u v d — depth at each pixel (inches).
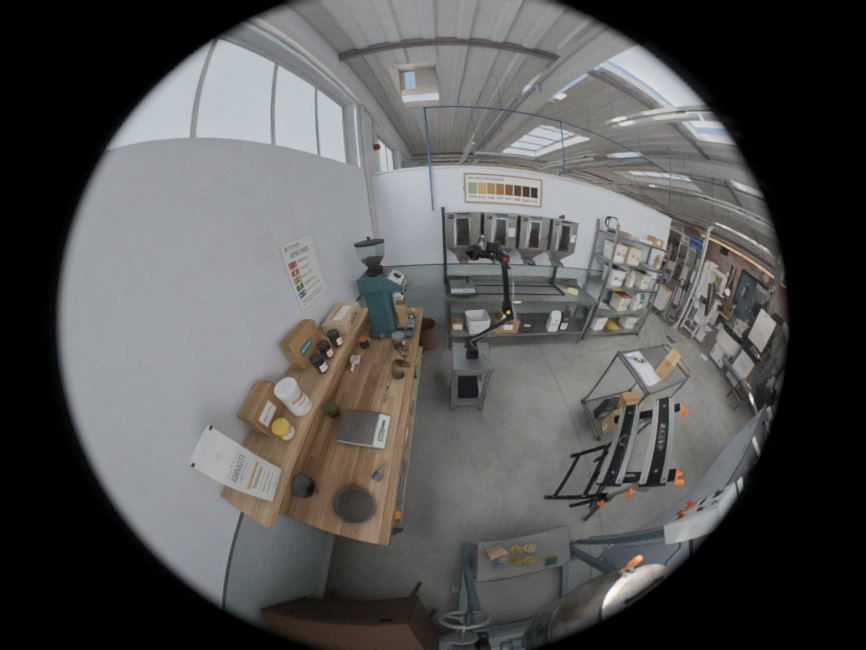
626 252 70.91
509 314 51.85
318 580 14.32
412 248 96.32
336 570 20.69
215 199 15.09
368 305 64.28
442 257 98.03
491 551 21.38
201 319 16.49
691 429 27.88
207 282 17.18
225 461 10.32
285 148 24.98
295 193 32.90
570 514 30.30
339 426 39.10
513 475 48.13
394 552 29.04
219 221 17.13
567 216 76.88
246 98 10.69
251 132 17.94
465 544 28.89
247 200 21.21
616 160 87.63
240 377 22.74
